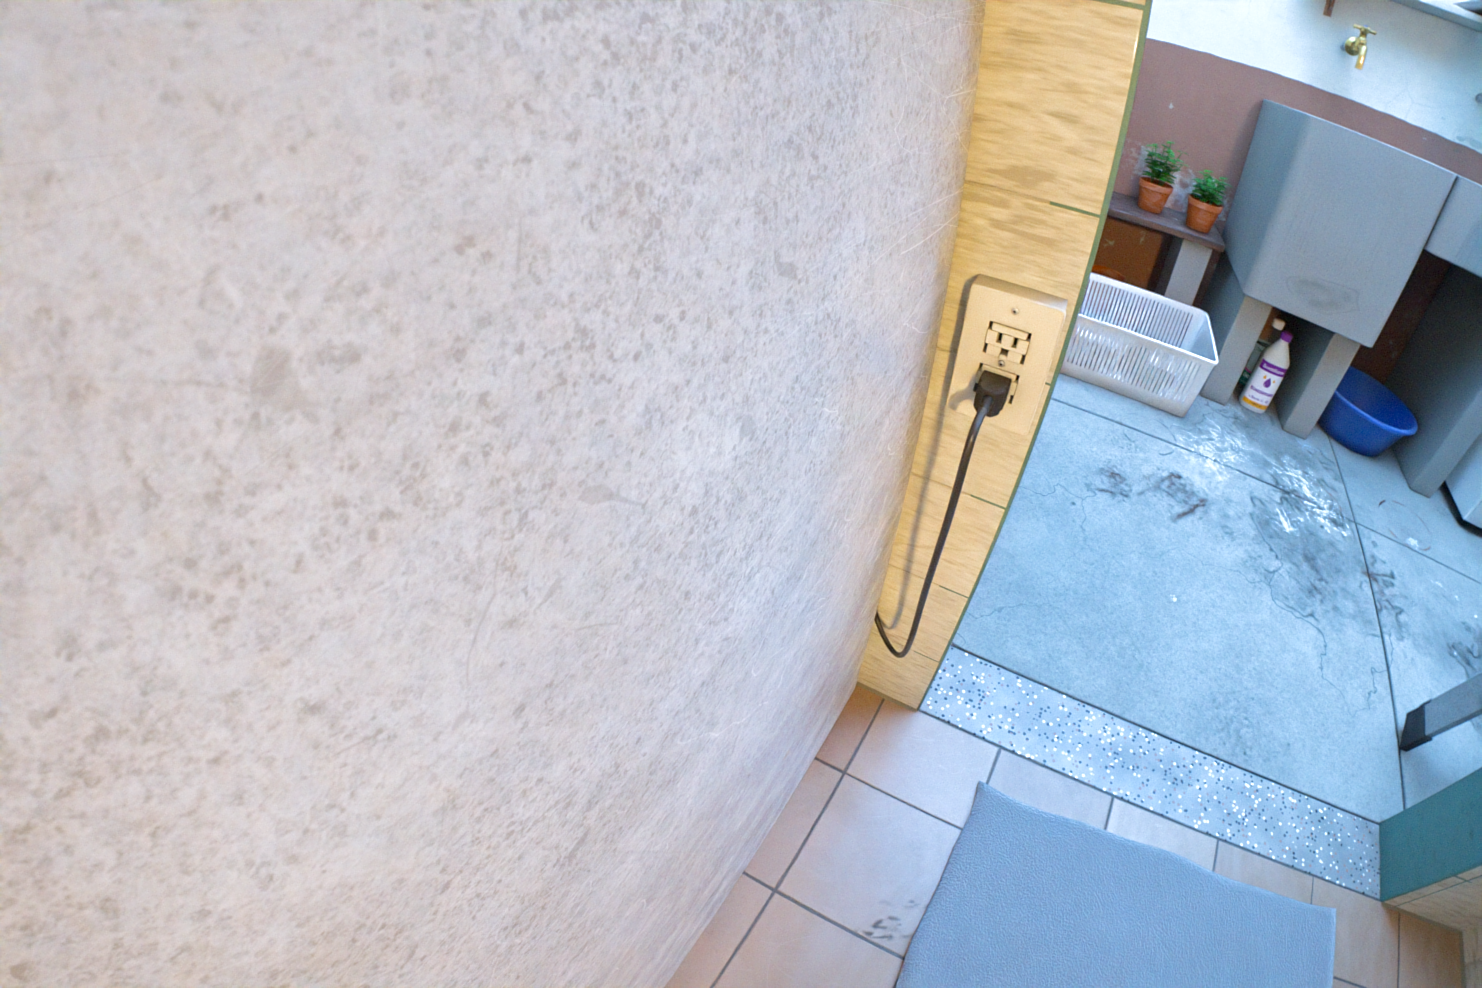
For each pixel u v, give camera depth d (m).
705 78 0.124
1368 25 0.891
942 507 0.614
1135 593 1.010
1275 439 1.340
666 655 0.228
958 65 0.280
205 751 0.076
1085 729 0.828
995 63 0.333
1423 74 0.861
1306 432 1.320
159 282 0.053
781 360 0.220
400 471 0.098
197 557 0.069
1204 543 1.086
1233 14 1.123
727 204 0.153
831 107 0.180
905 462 0.524
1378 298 0.975
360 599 0.099
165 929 0.070
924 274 0.359
